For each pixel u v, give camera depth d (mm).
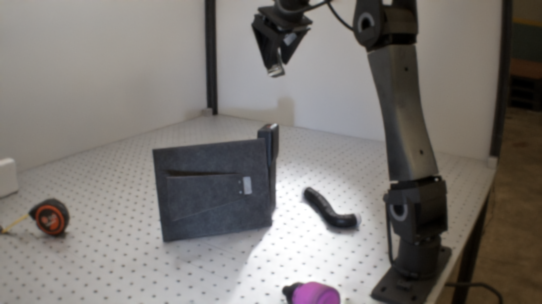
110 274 661
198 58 1590
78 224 817
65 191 969
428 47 1193
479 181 1033
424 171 621
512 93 5729
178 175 769
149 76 1416
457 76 1168
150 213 874
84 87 1217
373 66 648
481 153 1182
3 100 1006
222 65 1621
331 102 1414
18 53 1016
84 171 1096
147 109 1436
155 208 897
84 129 1244
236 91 1616
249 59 1548
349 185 1019
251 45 1528
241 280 659
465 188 993
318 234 798
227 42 1582
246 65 1561
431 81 1215
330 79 1394
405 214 615
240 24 1530
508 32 1026
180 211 717
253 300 612
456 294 1268
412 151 621
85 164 1147
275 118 1550
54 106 1144
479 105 1152
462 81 1163
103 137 1307
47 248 722
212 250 743
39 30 1054
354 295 620
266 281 657
